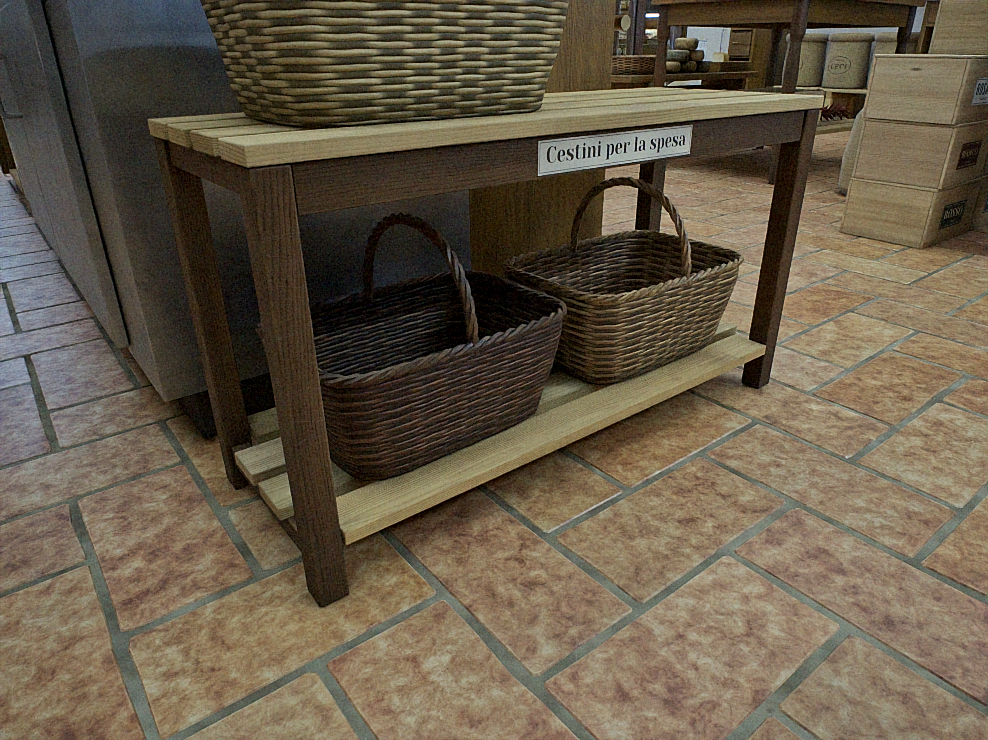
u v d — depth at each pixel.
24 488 0.938
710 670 0.654
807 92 3.048
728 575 0.772
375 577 0.775
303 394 0.625
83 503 0.906
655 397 0.990
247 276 0.967
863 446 1.018
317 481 0.669
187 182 0.757
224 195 0.908
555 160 0.721
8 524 0.865
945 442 1.025
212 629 0.706
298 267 0.579
